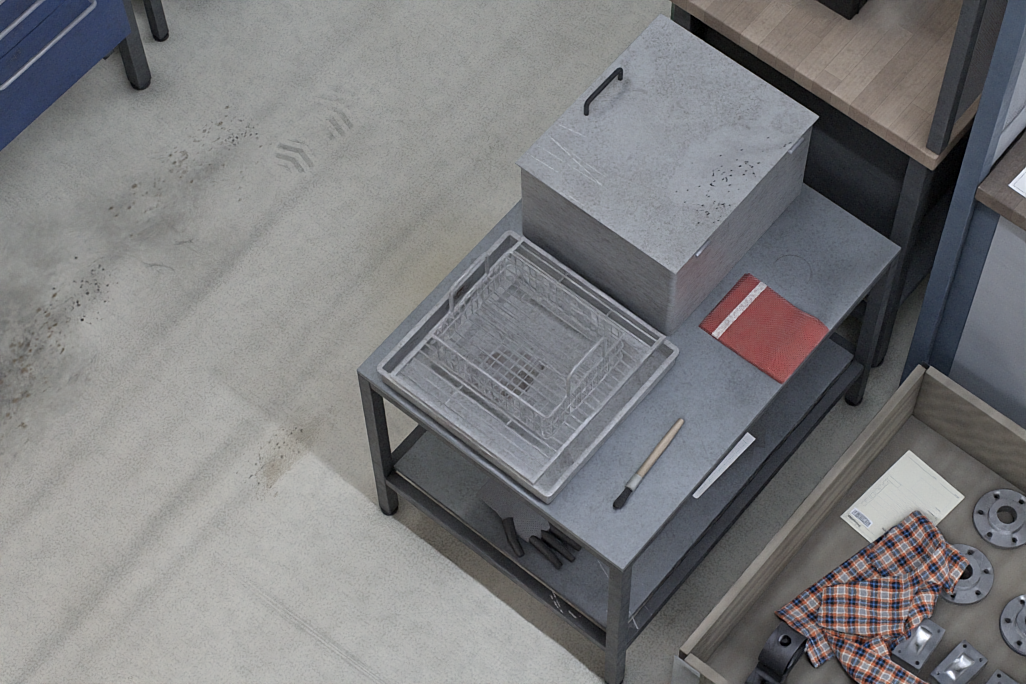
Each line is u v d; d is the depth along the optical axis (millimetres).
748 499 4645
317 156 5269
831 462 4888
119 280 5124
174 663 4700
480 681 4671
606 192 4169
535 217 4323
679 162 4197
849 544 4643
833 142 4524
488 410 4248
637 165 4195
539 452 4206
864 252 4397
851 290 4359
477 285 4205
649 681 4666
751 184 4172
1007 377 4633
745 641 4550
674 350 4249
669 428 4229
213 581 4783
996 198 4160
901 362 4997
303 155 5270
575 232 4252
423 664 4690
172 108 5337
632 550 4117
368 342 5041
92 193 5231
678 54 4308
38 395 4992
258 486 4883
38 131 5313
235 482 4888
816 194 4460
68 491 4884
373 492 4872
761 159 4197
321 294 5099
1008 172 4185
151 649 4715
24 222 5198
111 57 5407
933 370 4606
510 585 4768
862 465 4655
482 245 4418
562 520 4147
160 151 5282
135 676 4688
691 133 4226
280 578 4784
